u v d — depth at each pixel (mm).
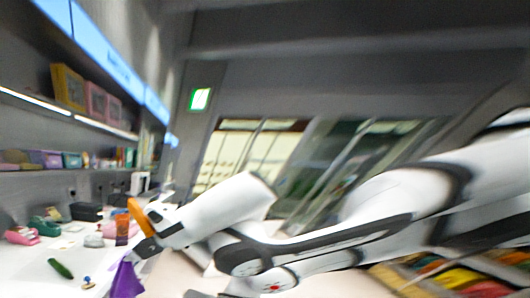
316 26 2348
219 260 329
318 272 453
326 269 445
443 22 2127
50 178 1119
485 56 2117
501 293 1469
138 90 1330
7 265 731
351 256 409
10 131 818
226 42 2612
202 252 2530
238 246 302
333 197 3345
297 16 2333
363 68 2378
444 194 239
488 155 222
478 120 2535
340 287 2217
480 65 2162
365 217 259
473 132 2616
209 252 2542
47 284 636
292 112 2876
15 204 961
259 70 2604
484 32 1746
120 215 819
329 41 1988
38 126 933
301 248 281
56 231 979
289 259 305
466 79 2248
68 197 1331
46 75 882
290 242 287
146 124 2199
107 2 1094
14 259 776
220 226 314
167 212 344
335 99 2679
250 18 2429
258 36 2510
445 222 317
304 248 281
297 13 2319
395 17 2178
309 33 2396
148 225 375
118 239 903
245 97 2890
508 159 216
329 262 428
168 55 2164
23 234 860
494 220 273
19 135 860
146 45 1649
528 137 217
